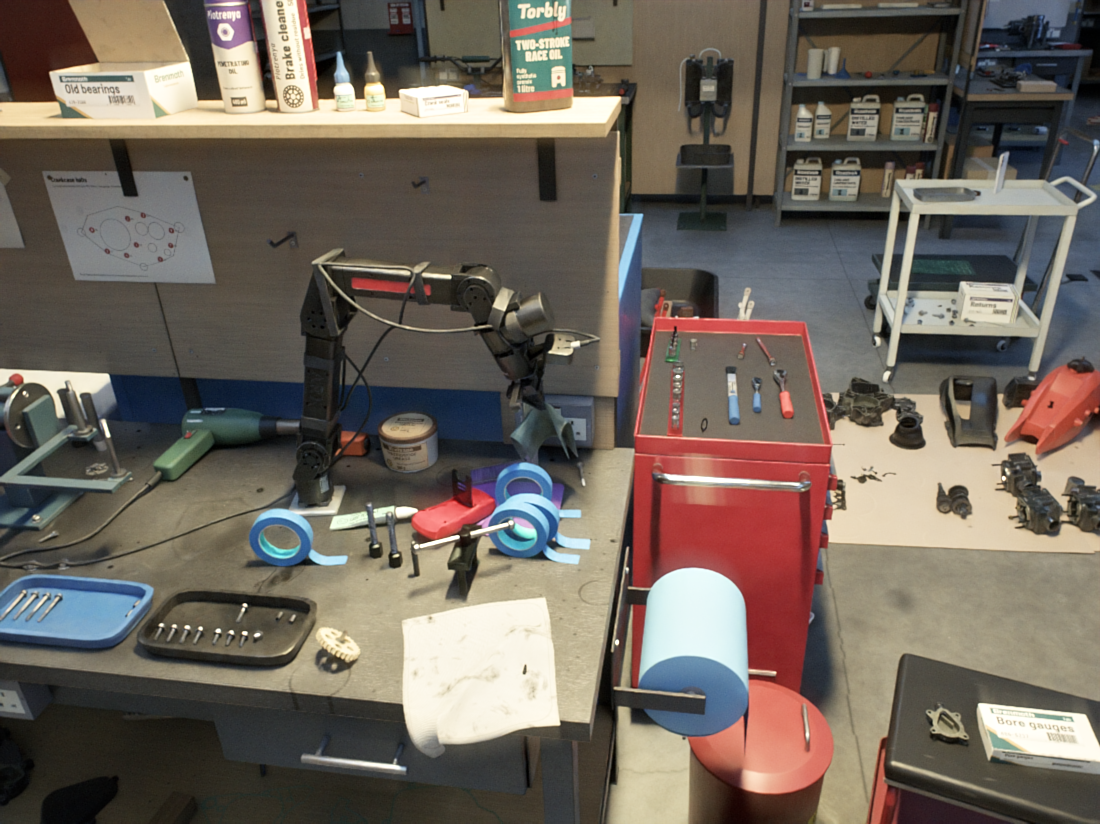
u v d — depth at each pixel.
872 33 5.761
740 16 5.840
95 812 1.811
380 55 8.416
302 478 1.510
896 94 5.910
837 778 2.090
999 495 3.102
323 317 1.358
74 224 1.654
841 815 2.002
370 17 8.266
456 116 1.306
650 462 1.851
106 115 1.391
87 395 1.717
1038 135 7.378
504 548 1.416
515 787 1.223
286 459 1.719
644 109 6.218
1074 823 1.513
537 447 1.552
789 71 5.576
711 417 1.962
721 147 5.971
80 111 1.397
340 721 1.216
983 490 3.133
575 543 1.444
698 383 2.114
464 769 1.222
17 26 4.677
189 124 1.327
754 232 5.967
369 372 1.706
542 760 1.217
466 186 1.499
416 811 1.794
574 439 1.496
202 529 1.518
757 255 5.535
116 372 1.805
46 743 1.982
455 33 6.144
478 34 6.123
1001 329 3.722
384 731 1.211
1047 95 5.184
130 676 1.216
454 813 1.787
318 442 1.490
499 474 1.621
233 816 1.798
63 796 1.833
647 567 1.983
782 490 1.734
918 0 5.631
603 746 1.923
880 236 5.796
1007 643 2.465
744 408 1.994
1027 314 3.840
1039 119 5.332
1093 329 4.354
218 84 6.114
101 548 1.479
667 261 5.490
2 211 1.665
